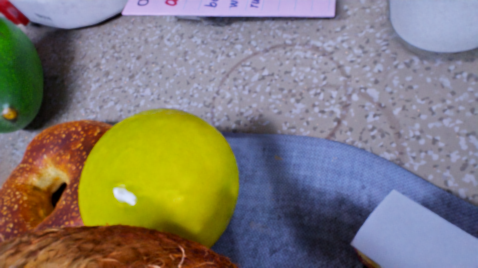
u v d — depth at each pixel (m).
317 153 0.223
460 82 0.217
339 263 0.195
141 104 0.284
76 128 0.257
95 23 0.332
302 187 0.217
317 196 0.213
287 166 0.225
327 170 0.217
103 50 0.324
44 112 0.314
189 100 0.272
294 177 0.221
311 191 0.215
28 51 0.293
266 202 0.220
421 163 0.204
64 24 0.334
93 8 0.319
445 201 0.191
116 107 0.291
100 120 0.290
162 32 0.311
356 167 0.212
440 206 0.191
